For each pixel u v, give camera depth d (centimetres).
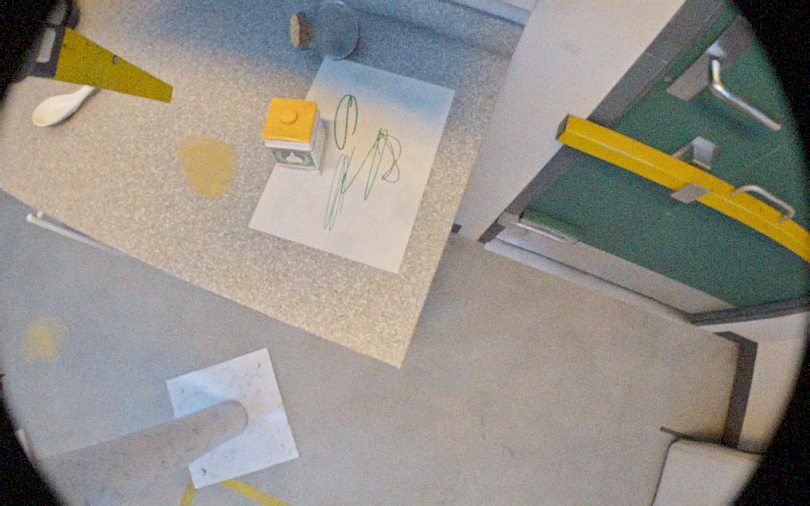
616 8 43.2
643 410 130.0
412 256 48.1
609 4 43.2
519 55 57.1
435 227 49.2
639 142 67.7
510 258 142.9
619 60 50.3
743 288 101.1
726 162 61.8
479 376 131.7
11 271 134.2
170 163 50.3
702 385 132.6
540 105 65.7
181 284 136.1
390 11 56.3
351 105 53.3
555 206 103.3
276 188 49.8
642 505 121.2
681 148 63.7
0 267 134.3
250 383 127.2
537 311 138.1
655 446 126.7
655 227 92.4
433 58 56.0
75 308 132.0
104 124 51.6
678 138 62.3
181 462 80.5
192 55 55.0
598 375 132.9
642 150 61.4
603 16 45.1
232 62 54.8
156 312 133.2
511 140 78.6
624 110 59.6
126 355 128.8
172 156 50.6
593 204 94.7
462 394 130.0
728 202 60.1
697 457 105.2
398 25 57.4
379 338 45.4
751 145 55.3
